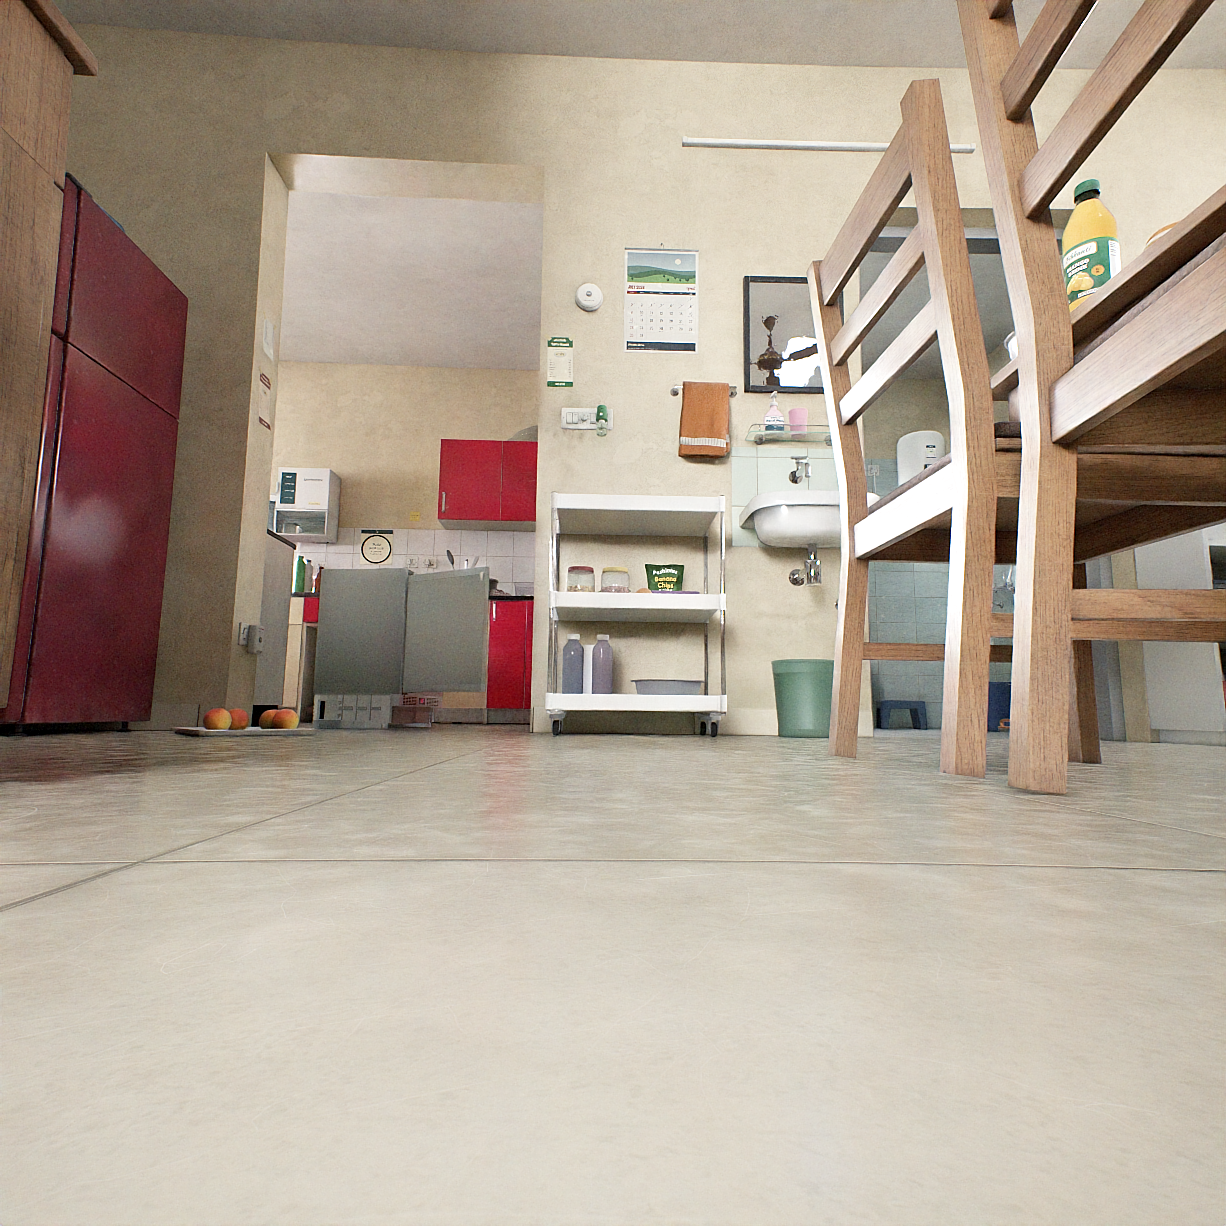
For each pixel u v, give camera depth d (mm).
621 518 2682
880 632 5891
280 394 5982
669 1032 171
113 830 458
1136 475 984
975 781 886
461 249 4542
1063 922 273
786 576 2964
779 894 304
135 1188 117
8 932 250
